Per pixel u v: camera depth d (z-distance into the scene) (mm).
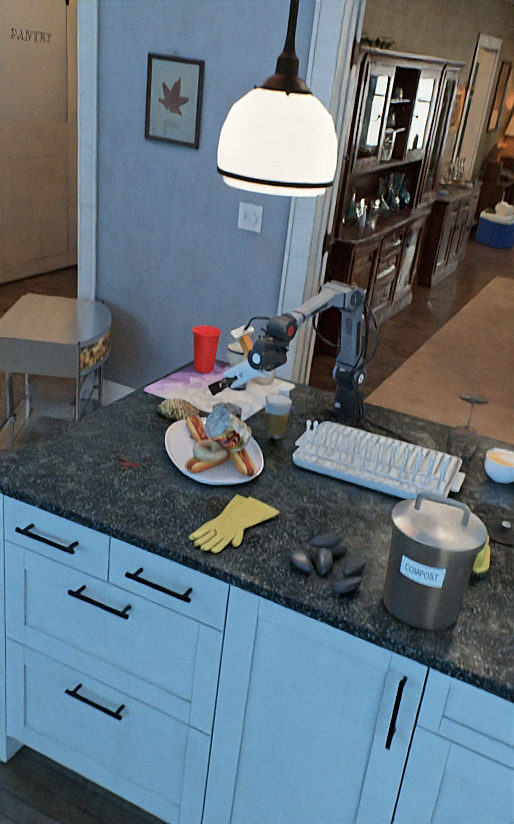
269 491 1915
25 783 2190
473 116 9732
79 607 1906
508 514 1946
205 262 3757
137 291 3991
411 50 6660
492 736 1495
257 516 1784
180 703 1844
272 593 1567
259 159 1668
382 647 1489
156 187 3743
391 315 6640
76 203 6764
